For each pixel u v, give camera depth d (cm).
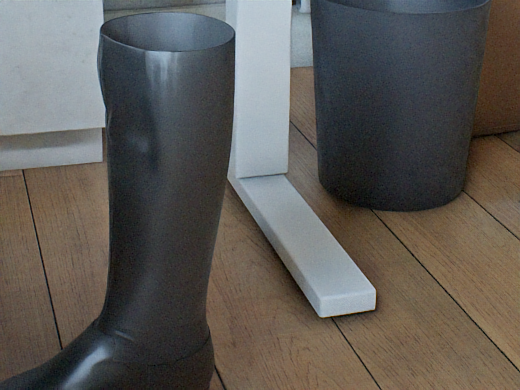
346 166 149.6
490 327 118.9
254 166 150.5
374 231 143.0
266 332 118.8
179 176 92.2
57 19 153.1
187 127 91.0
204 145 92.1
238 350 115.2
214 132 92.5
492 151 169.7
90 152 165.8
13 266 133.6
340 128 148.7
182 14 101.2
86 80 156.4
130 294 96.8
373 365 112.1
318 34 149.3
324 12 146.3
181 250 94.9
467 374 110.0
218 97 91.9
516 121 176.8
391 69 141.8
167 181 92.4
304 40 212.1
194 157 92.0
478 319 120.6
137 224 94.6
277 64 147.4
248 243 139.9
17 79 153.8
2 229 143.7
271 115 149.2
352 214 148.2
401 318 121.3
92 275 131.6
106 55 93.5
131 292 96.7
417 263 134.1
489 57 171.9
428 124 144.2
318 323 120.5
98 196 154.3
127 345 97.9
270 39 146.3
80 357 98.4
